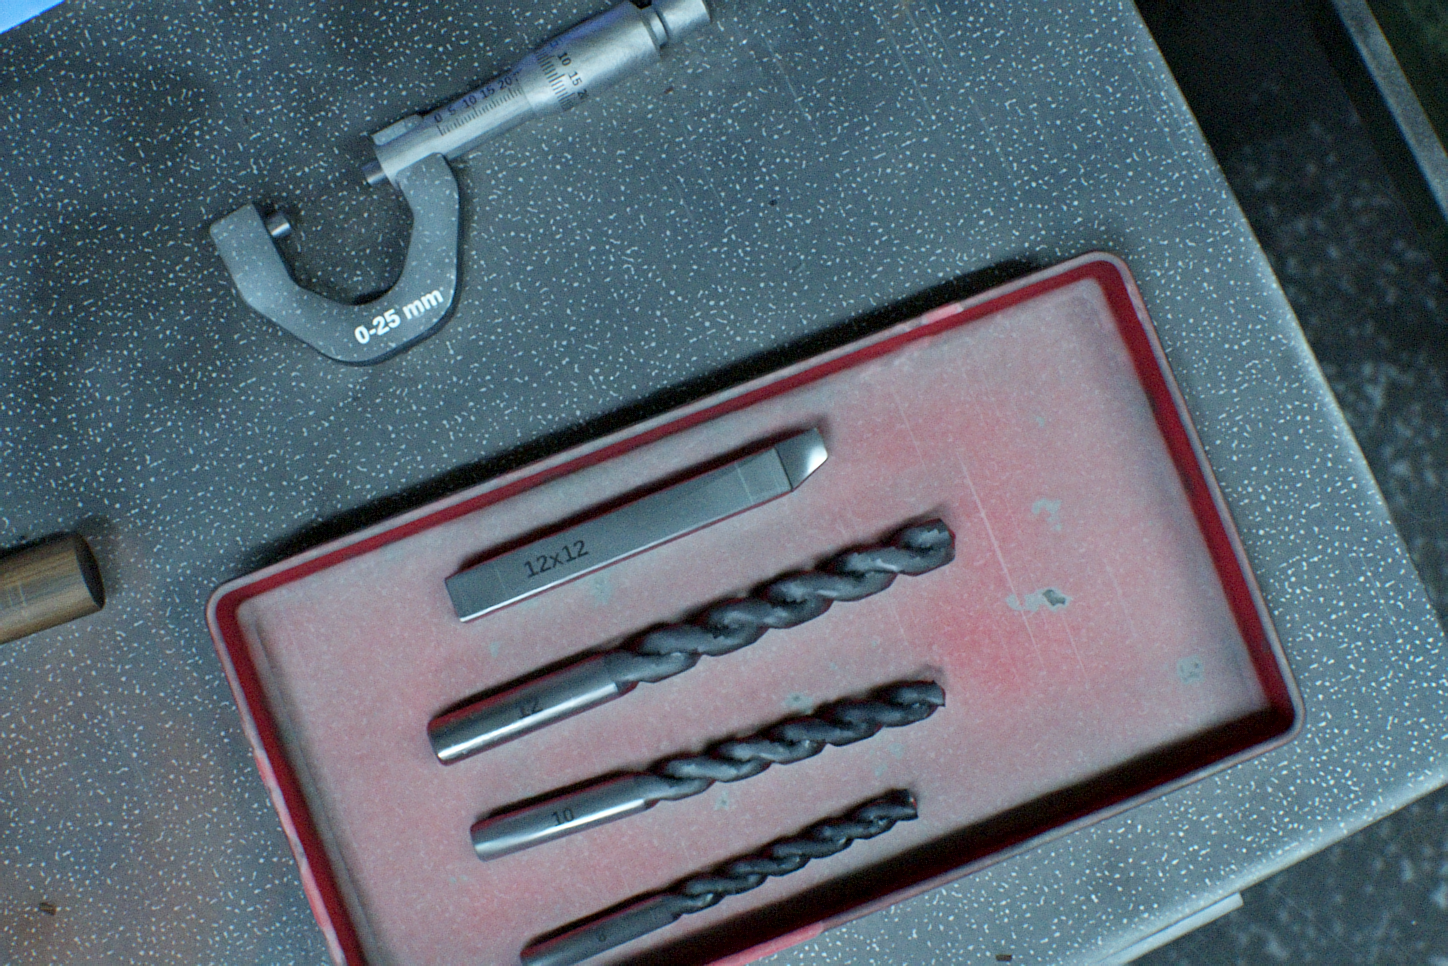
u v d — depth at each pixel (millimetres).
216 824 515
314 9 535
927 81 531
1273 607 518
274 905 513
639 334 526
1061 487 518
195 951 512
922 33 533
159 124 532
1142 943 558
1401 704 515
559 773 513
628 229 528
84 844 515
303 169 531
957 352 522
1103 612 515
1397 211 1379
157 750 517
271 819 515
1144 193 528
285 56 534
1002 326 522
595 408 524
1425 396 1367
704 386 524
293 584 517
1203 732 512
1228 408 523
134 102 533
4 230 530
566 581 505
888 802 504
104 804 516
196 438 524
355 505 523
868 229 528
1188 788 514
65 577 501
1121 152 529
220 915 513
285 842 515
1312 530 520
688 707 514
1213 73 1389
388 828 512
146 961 512
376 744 514
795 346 525
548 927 509
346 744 514
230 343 527
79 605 504
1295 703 491
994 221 528
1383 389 1367
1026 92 531
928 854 510
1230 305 525
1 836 515
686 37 533
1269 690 509
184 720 518
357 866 511
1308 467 521
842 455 520
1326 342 1371
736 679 515
